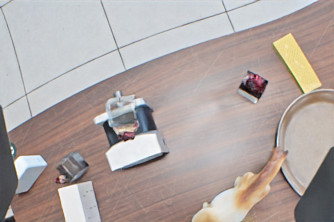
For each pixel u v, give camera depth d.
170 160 0.530
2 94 1.347
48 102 1.312
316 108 0.453
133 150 0.452
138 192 0.553
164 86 0.503
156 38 1.160
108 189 0.562
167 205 0.548
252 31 0.449
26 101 1.331
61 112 0.547
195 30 1.121
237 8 1.064
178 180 0.535
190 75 0.490
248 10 1.057
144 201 0.554
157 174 0.539
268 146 0.492
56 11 1.203
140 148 0.449
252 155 0.501
